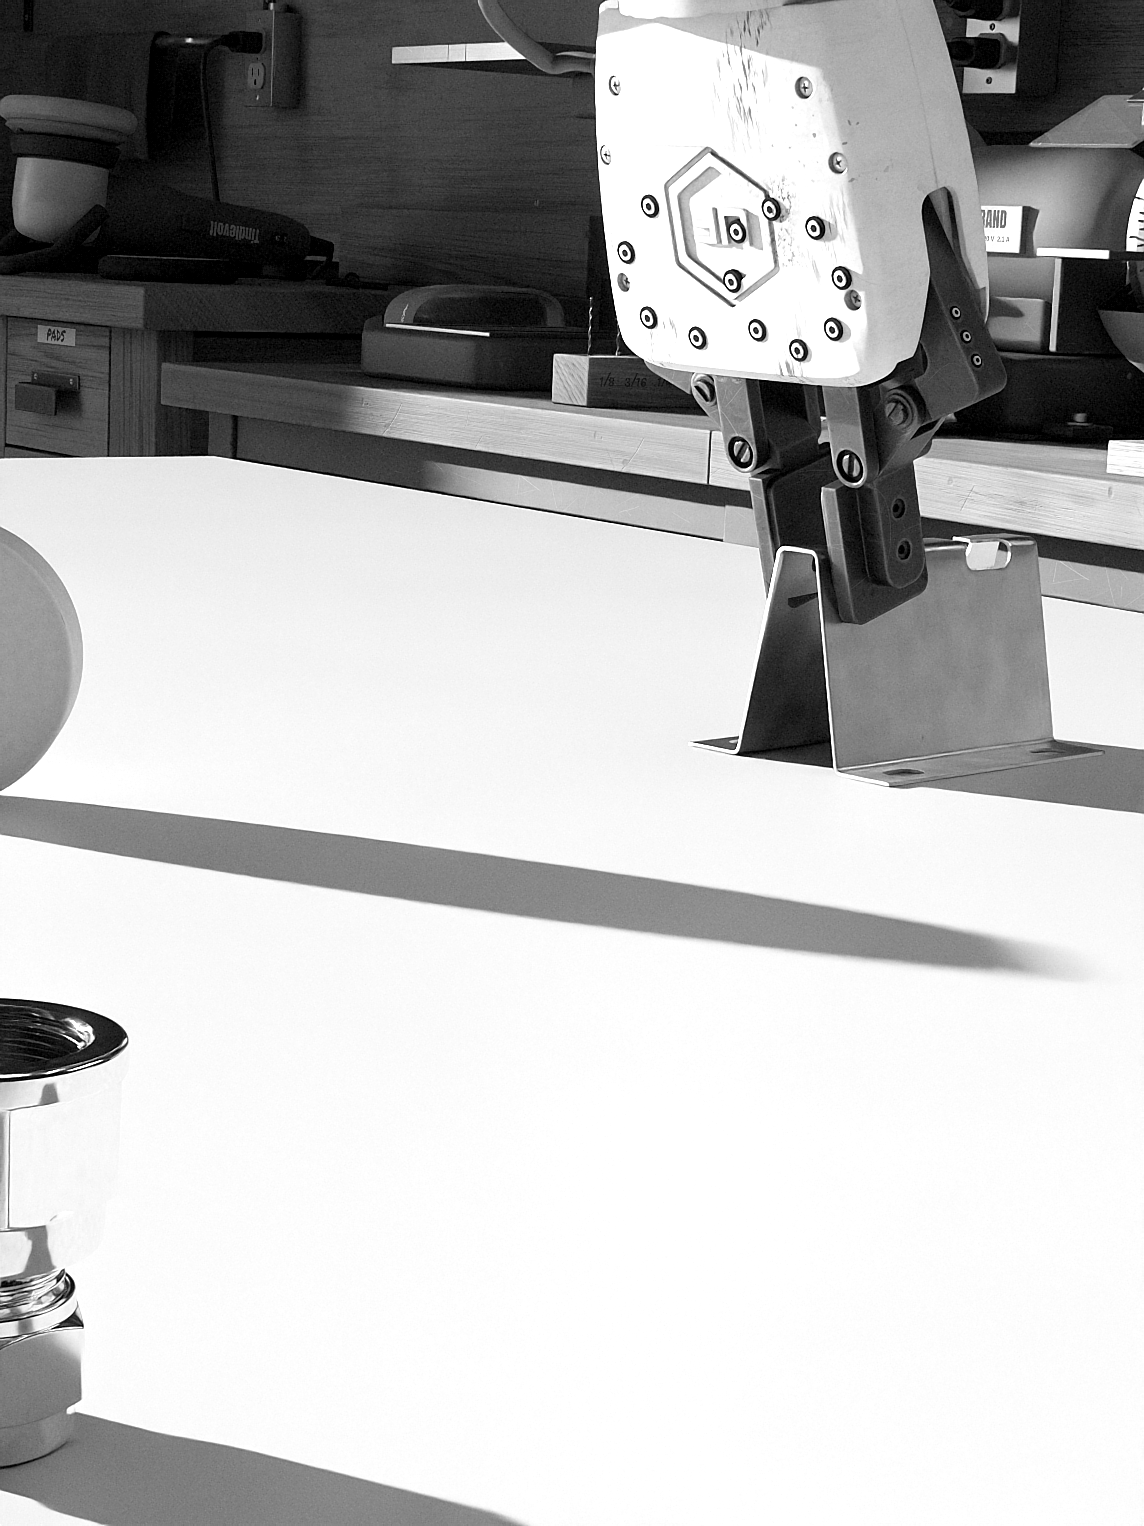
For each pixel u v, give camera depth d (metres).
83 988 0.562
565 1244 0.431
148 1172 0.455
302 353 2.907
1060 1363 0.393
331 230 3.340
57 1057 0.358
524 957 0.601
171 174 3.626
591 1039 0.542
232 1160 0.463
